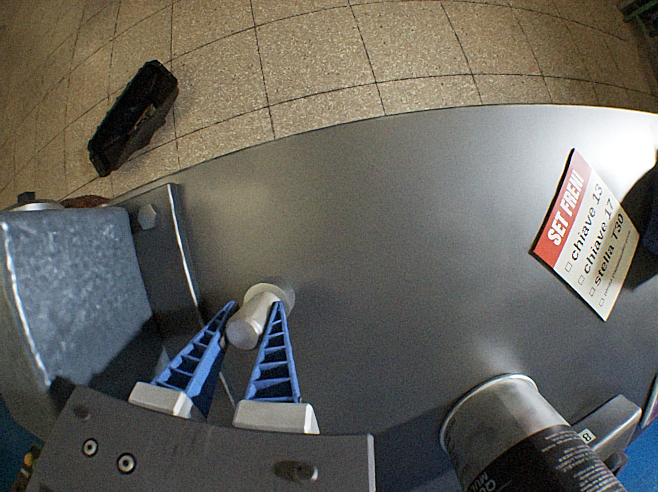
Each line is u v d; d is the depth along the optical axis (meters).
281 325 0.137
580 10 0.752
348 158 0.180
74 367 0.098
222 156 0.185
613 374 0.186
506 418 0.146
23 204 0.105
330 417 0.203
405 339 0.192
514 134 0.170
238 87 0.944
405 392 0.197
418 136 0.176
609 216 0.168
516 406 0.152
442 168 0.177
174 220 0.179
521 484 0.092
